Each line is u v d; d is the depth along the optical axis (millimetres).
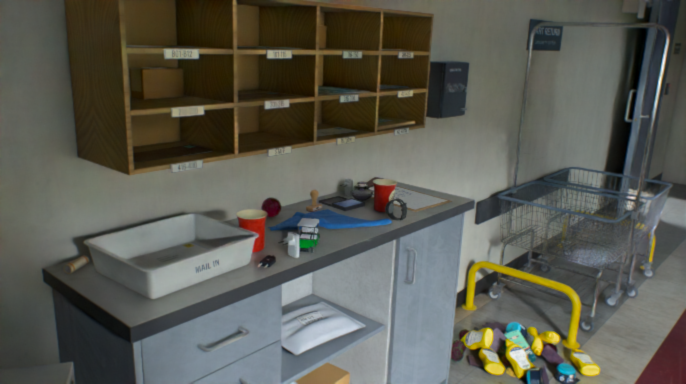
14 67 1362
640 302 3584
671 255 4425
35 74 1400
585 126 4501
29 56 1382
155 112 1367
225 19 1500
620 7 4556
